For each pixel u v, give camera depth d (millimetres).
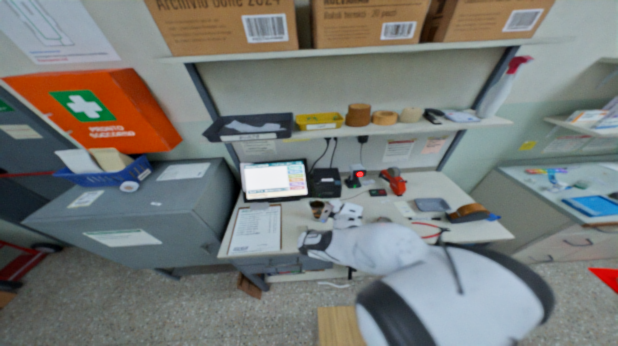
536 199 1081
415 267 245
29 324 1325
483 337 177
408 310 189
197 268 1480
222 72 780
